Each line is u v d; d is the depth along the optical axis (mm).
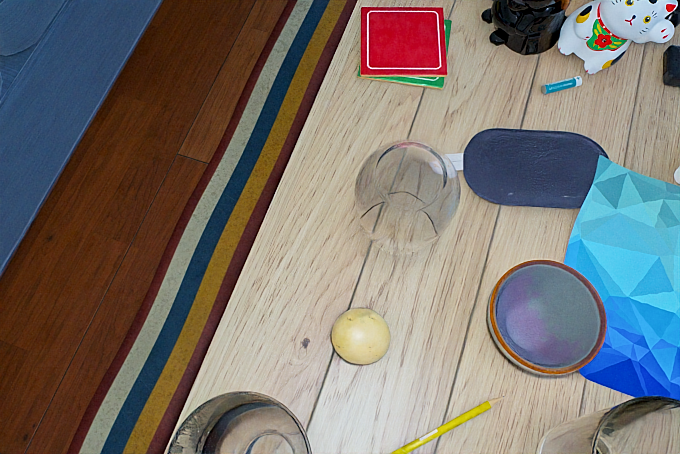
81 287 951
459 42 615
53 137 845
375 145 569
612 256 518
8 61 753
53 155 858
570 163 534
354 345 453
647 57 603
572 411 470
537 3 547
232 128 1051
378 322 463
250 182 1008
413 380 482
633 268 514
